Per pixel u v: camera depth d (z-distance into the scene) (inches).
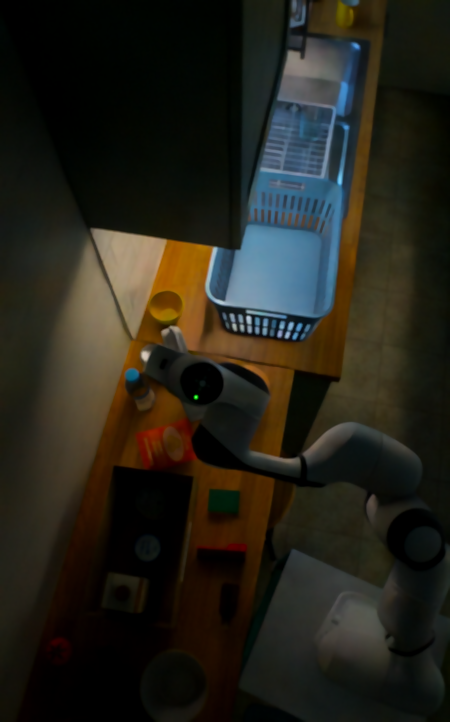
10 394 35.05
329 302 53.20
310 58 84.44
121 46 26.62
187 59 26.58
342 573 56.33
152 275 63.51
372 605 54.64
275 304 61.93
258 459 36.74
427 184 114.86
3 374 33.65
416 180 115.35
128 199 37.94
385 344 99.39
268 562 84.32
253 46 30.48
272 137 73.10
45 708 45.97
